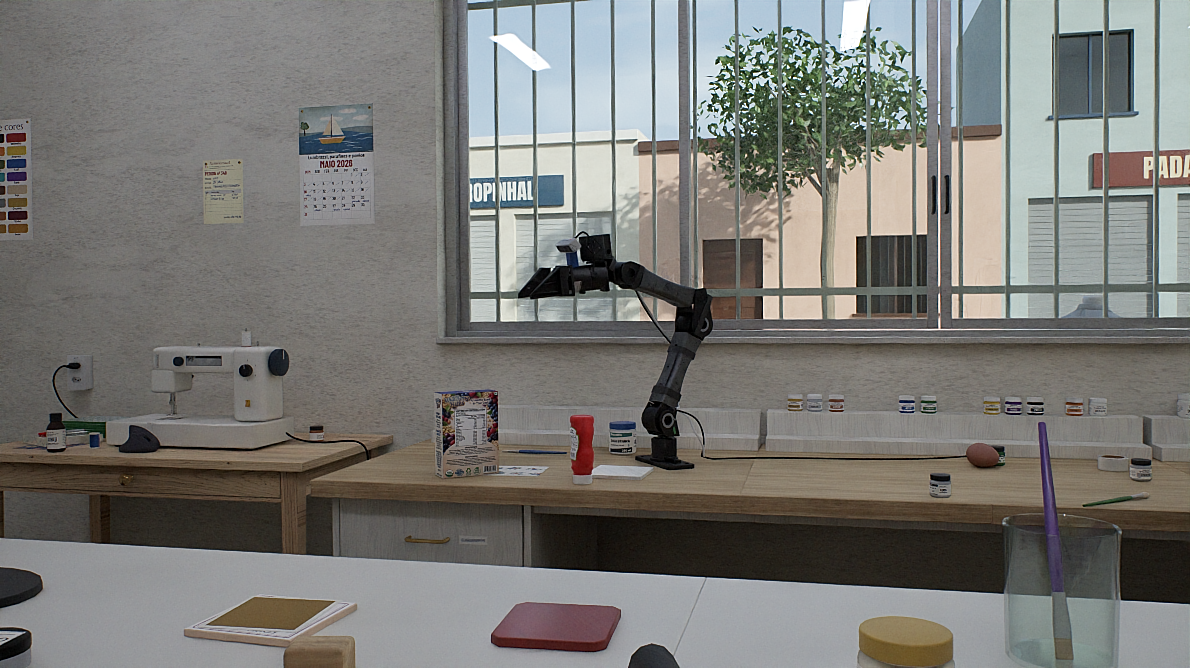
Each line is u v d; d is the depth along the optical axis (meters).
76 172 3.359
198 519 3.278
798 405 2.757
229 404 3.242
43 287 3.399
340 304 3.142
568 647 0.749
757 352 2.841
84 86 3.344
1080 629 0.788
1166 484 2.148
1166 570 2.606
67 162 3.366
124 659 0.739
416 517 2.306
